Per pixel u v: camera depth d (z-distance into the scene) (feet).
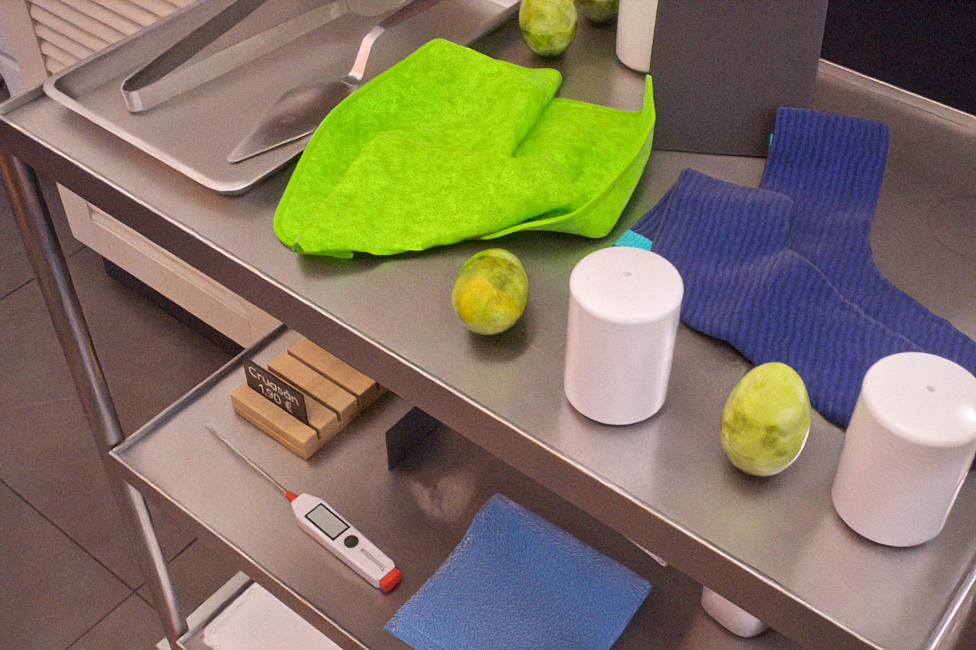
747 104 2.408
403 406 3.496
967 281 2.183
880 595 1.704
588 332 1.799
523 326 2.098
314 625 3.034
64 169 2.443
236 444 3.392
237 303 5.319
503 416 1.947
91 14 4.688
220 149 2.466
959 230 2.288
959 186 2.386
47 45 5.102
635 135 2.482
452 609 2.976
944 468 1.620
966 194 2.368
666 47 2.379
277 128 2.502
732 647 2.929
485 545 3.107
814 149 2.346
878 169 2.340
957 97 2.897
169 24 2.749
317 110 2.549
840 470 1.759
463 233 2.222
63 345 3.072
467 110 2.532
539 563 3.051
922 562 1.744
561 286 2.173
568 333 1.865
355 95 2.460
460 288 2.004
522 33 2.666
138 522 3.609
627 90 2.633
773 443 1.755
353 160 2.427
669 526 1.766
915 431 1.594
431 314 2.119
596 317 1.767
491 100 2.507
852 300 2.123
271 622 4.092
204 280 5.415
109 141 2.494
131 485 3.366
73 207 5.846
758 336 2.029
